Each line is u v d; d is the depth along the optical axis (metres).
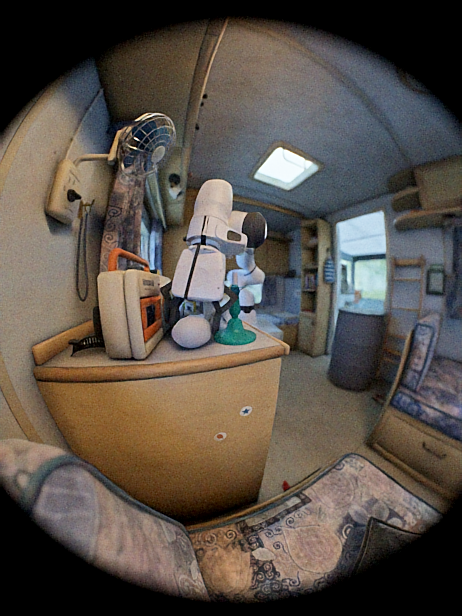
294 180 1.166
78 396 0.167
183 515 0.284
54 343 0.189
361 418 0.793
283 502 0.202
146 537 0.051
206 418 0.258
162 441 0.230
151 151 0.226
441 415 0.271
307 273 1.967
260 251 2.293
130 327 0.207
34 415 0.108
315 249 1.967
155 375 0.211
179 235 1.335
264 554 0.084
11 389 0.080
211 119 0.544
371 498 0.138
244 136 0.685
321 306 1.765
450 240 0.536
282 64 0.193
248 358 0.267
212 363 0.243
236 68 0.234
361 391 1.077
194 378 0.239
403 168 0.574
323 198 1.346
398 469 0.349
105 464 0.186
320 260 1.665
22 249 0.116
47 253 0.178
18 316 0.117
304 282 1.979
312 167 0.943
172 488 0.252
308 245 1.790
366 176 0.839
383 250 2.607
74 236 0.259
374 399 0.930
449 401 0.288
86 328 0.311
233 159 0.911
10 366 0.089
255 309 2.605
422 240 0.766
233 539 0.118
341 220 1.529
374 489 0.155
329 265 1.641
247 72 0.254
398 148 0.437
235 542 0.112
